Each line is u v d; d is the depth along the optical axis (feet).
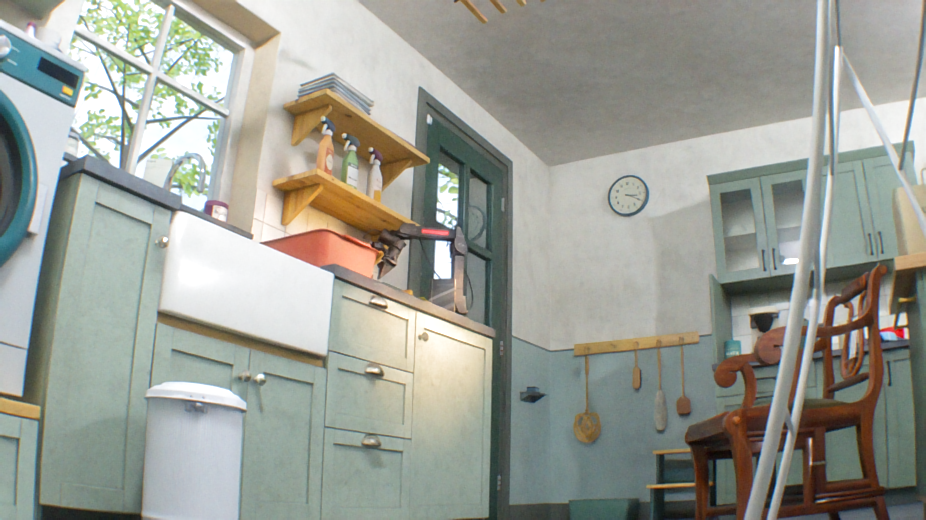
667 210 16.596
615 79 14.479
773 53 13.099
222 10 9.798
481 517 9.455
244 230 9.187
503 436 14.549
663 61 13.726
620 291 16.632
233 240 6.340
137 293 5.446
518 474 14.872
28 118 4.812
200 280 5.942
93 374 4.946
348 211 10.694
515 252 16.205
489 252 15.137
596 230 17.398
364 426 7.674
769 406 6.427
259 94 10.194
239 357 6.294
